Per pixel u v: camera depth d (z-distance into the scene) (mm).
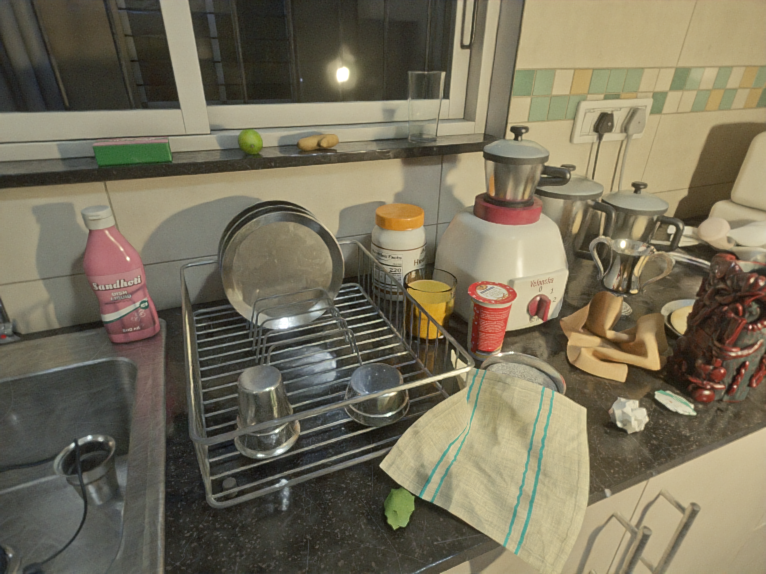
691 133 1146
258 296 700
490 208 719
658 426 572
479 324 656
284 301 719
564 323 754
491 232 707
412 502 460
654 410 597
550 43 876
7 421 658
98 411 705
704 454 556
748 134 1235
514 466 512
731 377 596
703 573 870
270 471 503
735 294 554
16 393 647
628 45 949
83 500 669
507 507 463
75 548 617
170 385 629
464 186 947
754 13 1046
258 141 755
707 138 1178
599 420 580
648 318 680
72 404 685
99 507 671
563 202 831
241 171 757
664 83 1035
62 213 683
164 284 792
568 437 538
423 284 734
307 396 612
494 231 706
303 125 877
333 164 814
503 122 932
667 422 579
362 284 905
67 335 727
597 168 1074
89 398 691
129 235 734
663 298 869
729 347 569
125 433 737
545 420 540
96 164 683
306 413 429
